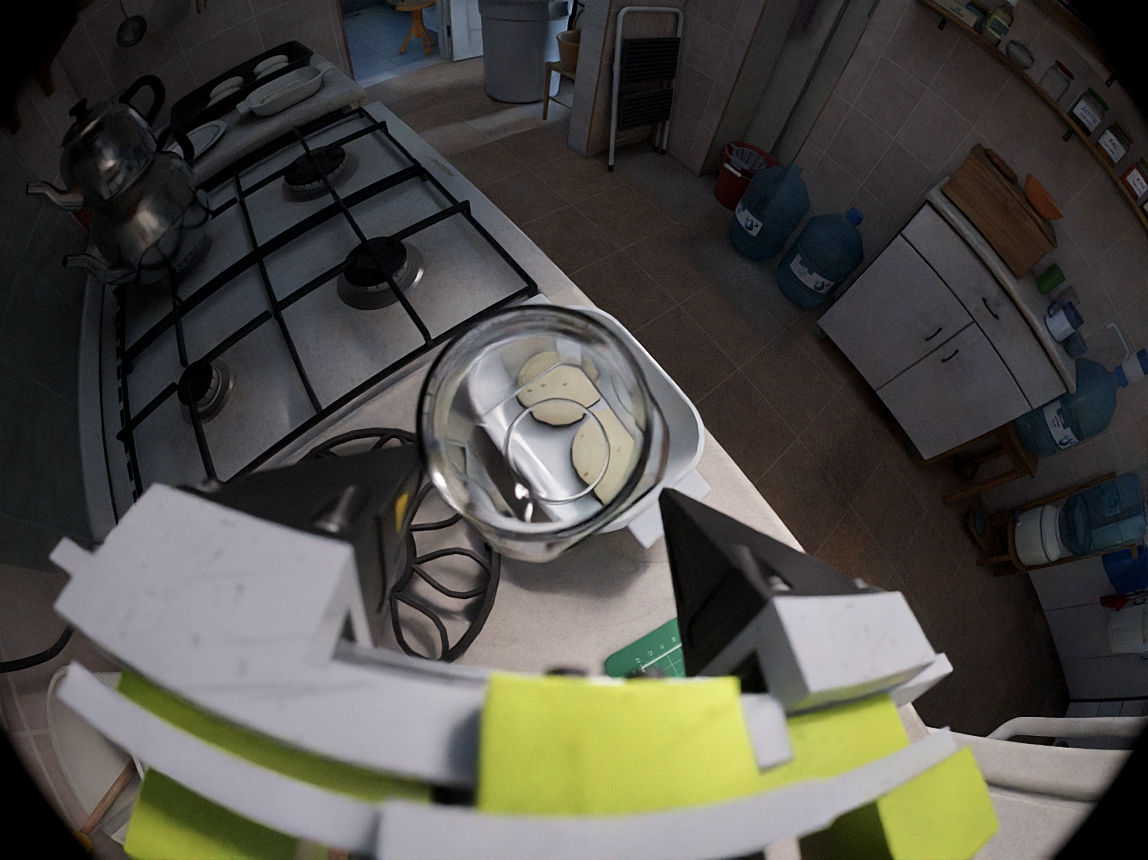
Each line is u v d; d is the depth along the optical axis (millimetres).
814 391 1444
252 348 372
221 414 341
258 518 55
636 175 1805
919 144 912
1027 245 634
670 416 315
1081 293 632
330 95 505
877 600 71
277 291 402
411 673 56
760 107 1564
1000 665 1054
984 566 1237
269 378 362
